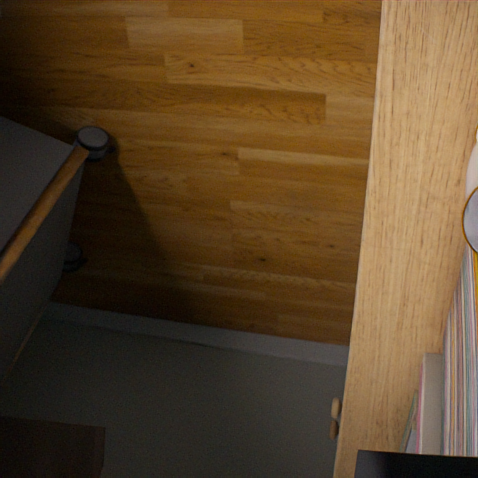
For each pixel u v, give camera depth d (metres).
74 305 1.827
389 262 0.570
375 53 1.128
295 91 1.218
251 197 1.416
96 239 1.622
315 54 1.158
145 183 1.461
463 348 0.485
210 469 1.436
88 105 1.353
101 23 1.215
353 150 1.274
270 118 1.272
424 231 0.538
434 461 0.115
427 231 0.538
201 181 1.419
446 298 0.582
